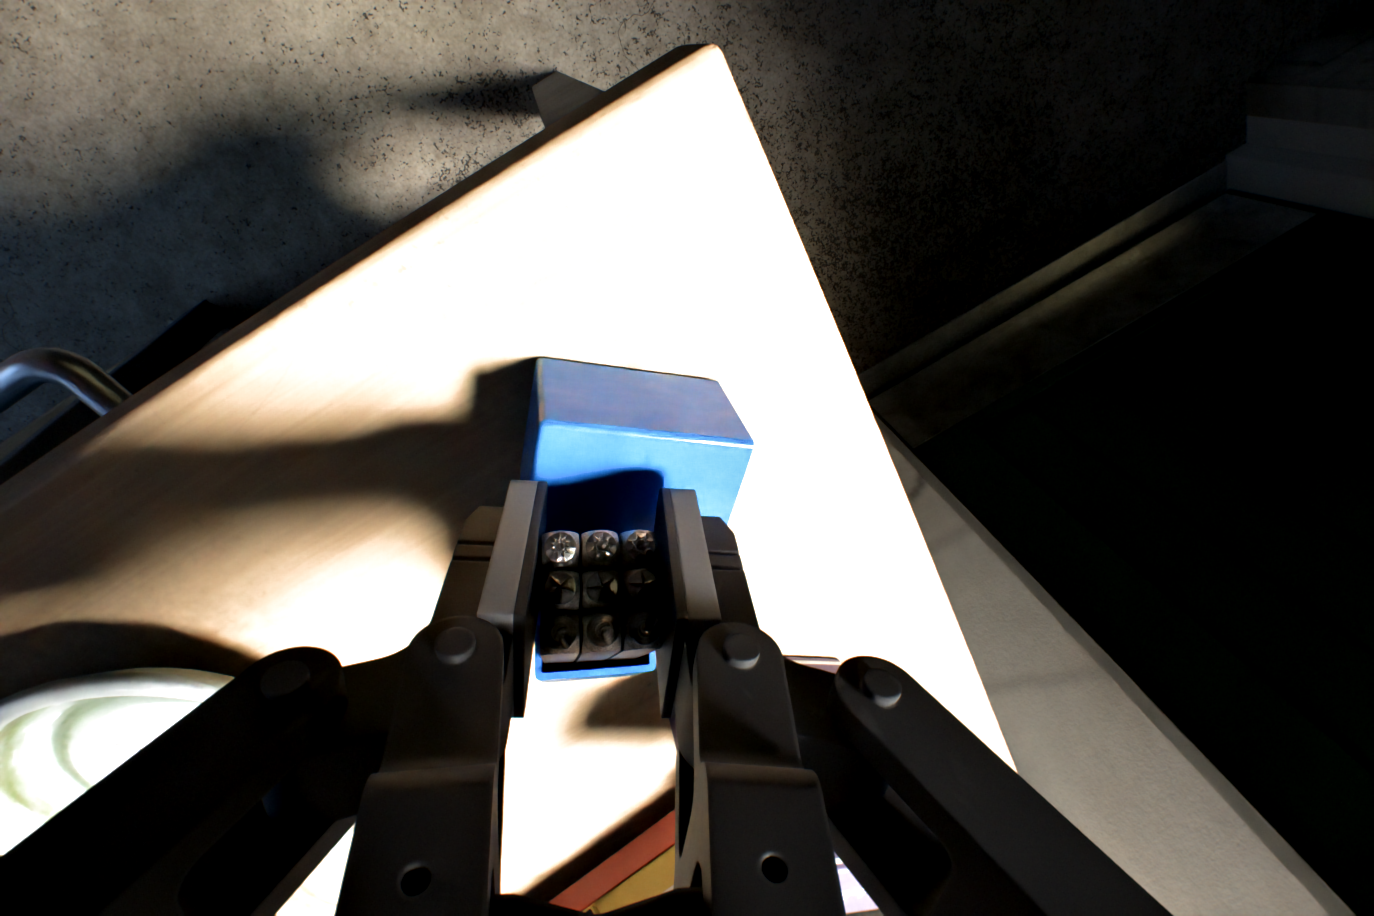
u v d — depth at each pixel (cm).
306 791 7.3
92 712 15.6
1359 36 96.6
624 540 11.0
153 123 73.6
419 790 5.9
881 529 20.1
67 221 76.2
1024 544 81.0
